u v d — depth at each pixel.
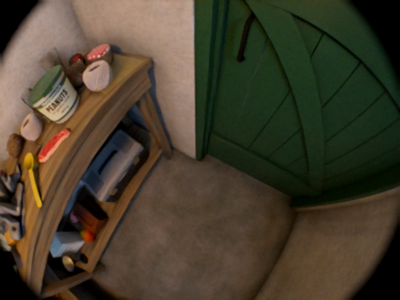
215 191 1.048
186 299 0.711
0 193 0.136
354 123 0.266
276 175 0.783
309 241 0.634
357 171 0.370
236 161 0.970
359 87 0.185
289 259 0.699
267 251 0.854
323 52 0.199
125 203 0.801
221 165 1.125
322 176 0.532
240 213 0.982
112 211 0.777
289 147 0.559
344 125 0.300
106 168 0.702
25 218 0.192
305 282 0.428
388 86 0.097
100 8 0.258
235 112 0.576
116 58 0.416
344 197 0.459
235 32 0.291
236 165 1.029
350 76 0.188
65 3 0.204
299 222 0.857
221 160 1.093
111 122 0.398
